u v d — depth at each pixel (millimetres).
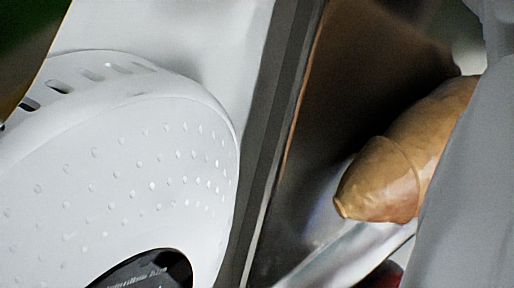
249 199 337
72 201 197
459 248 99
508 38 145
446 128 370
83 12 216
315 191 381
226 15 263
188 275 246
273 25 287
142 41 240
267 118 320
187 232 234
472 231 99
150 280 230
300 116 329
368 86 361
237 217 347
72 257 200
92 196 201
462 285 95
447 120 372
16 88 177
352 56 333
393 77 375
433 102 379
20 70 175
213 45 267
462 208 102
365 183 365
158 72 222
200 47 262
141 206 212
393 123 382
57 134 195
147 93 213
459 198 104
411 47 372
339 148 374
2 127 193
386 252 452
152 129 213
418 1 351
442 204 105
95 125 201
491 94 116
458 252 98
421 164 365
